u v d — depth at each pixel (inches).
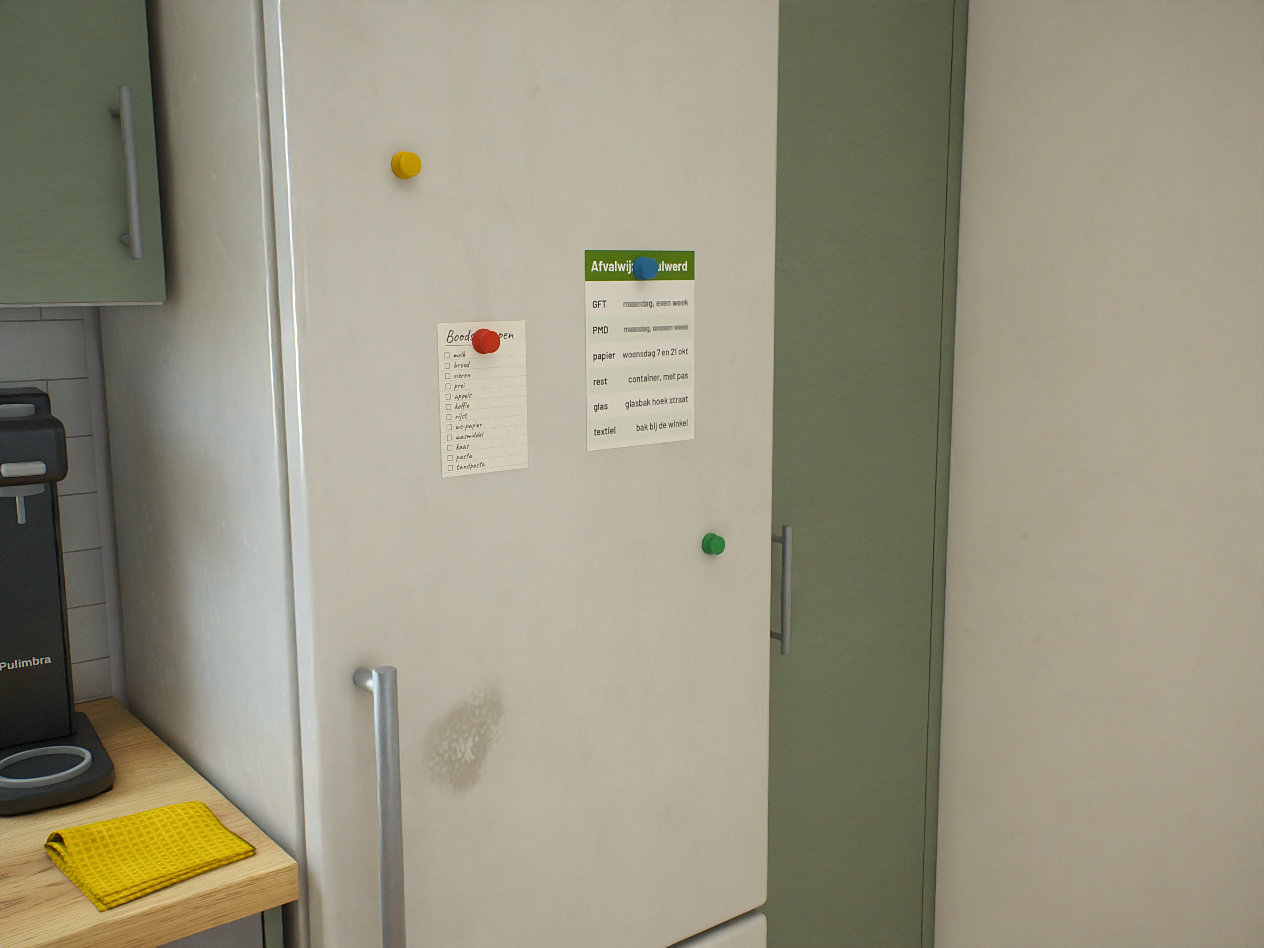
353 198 43.87
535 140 48.20
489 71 46.59
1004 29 65.98
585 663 52.95
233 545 50.65
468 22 45.81
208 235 49.20
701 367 54.93
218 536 51.96
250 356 47.07
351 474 45.13
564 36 48.44
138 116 50.52
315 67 42.46
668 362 53.70
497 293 47.99
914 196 66.71
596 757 53.98
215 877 46.21
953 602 72.47
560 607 51.75
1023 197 66.07
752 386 57.00
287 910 49.96
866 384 66.23
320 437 44.21
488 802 50.72
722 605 57.55
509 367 48.72
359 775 46.88
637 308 52.28
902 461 68.86
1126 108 61.09
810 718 66.76
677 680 56.38
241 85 44.97
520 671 50.89
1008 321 67.57
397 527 46.56
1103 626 64.96
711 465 56.04
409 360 46.01
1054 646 67.41
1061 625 66.93
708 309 54.77
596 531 52.43
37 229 48.74
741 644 58.64
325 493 44.60
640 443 53.29
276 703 48.66
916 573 70.85
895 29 64.17
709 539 56.21
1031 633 68.48
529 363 49.30
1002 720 70.62
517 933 52.49
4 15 47.19
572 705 52.80
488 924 51.49
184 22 48.74
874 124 64.10
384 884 45.67
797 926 68.19
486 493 48.81
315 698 45.66
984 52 67.08
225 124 46.57
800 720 66.29
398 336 45.61
